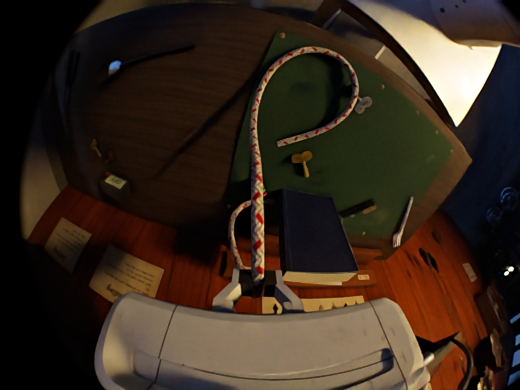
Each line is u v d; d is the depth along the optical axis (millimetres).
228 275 363
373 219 437
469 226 2577
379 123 270
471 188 1735
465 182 1629
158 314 58
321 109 249
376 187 366
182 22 115
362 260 565
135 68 134
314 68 205
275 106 239
